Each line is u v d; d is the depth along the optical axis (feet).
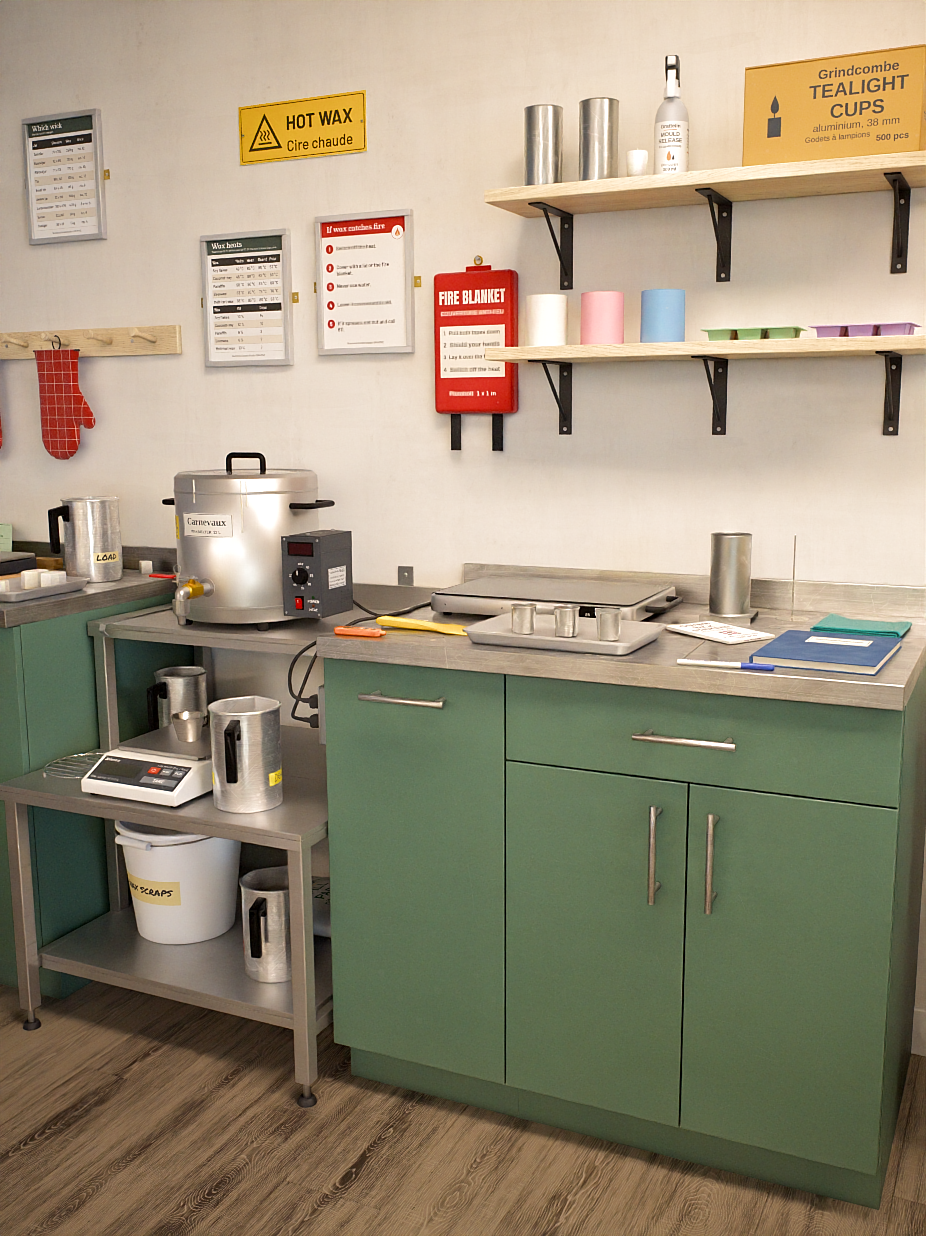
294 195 9.111
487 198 7.710
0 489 10.839
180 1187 6.744
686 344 7.318
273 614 8.422
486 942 7.048
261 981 8.040
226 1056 8.123
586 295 7.746
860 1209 6.516
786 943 6.277
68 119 9.845
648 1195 6.650
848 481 7.733
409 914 7.246
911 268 7.381
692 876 6.441
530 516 8.703
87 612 8.896
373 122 8.744
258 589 8.355
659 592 7.789
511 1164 6.934
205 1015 8.680
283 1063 8.031
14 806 8.195
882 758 5.923
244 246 9.323
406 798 7.127
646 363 8.171
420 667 6.949
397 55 8.585
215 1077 7.865
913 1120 7.331
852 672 6.022
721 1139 6.836
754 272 7.779
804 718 6.055
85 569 9.441
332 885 7.454
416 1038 7.365
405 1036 7.398
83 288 10.093
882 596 7.698
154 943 8.648
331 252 9.012
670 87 7.361
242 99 9.173
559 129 7.780
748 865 6.299
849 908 6.108
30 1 9.869
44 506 10.648
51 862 8.729
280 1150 7.080
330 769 7.326
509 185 8.384
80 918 9.041
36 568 10.147
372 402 9.103
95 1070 7.956
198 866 8.496
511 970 7.006
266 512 8.291
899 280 7.421
